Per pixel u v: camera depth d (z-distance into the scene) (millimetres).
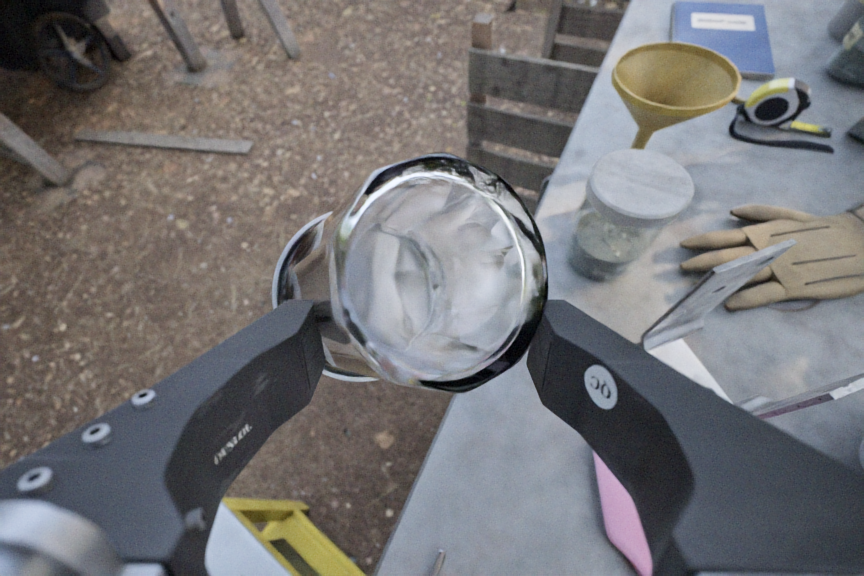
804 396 231
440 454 338
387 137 1868
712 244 399
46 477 60
